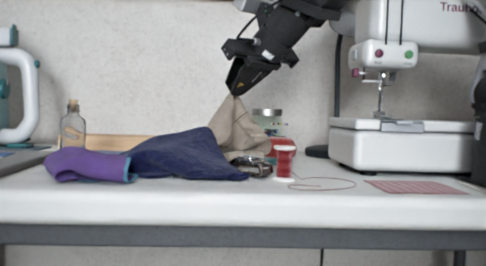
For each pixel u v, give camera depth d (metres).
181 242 0.554
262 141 0.815
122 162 0.574
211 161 0.645
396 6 0.738
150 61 1.131
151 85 1.134
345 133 0.760
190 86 1.140
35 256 1.137
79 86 1.124
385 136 0.707
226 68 1.144
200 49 1.137
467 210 0.543
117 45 1.125
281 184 0.607
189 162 0.621
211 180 0.622
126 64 1.128
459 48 0.764
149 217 0.520
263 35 0.709
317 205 0.532
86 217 0.516
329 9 0.660
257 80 0.783
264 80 1.151
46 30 1.113
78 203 0.514
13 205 0.510
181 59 1.136
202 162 0.631
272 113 1.028
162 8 1.127
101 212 0.516
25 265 1.137
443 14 0.743
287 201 0.530
